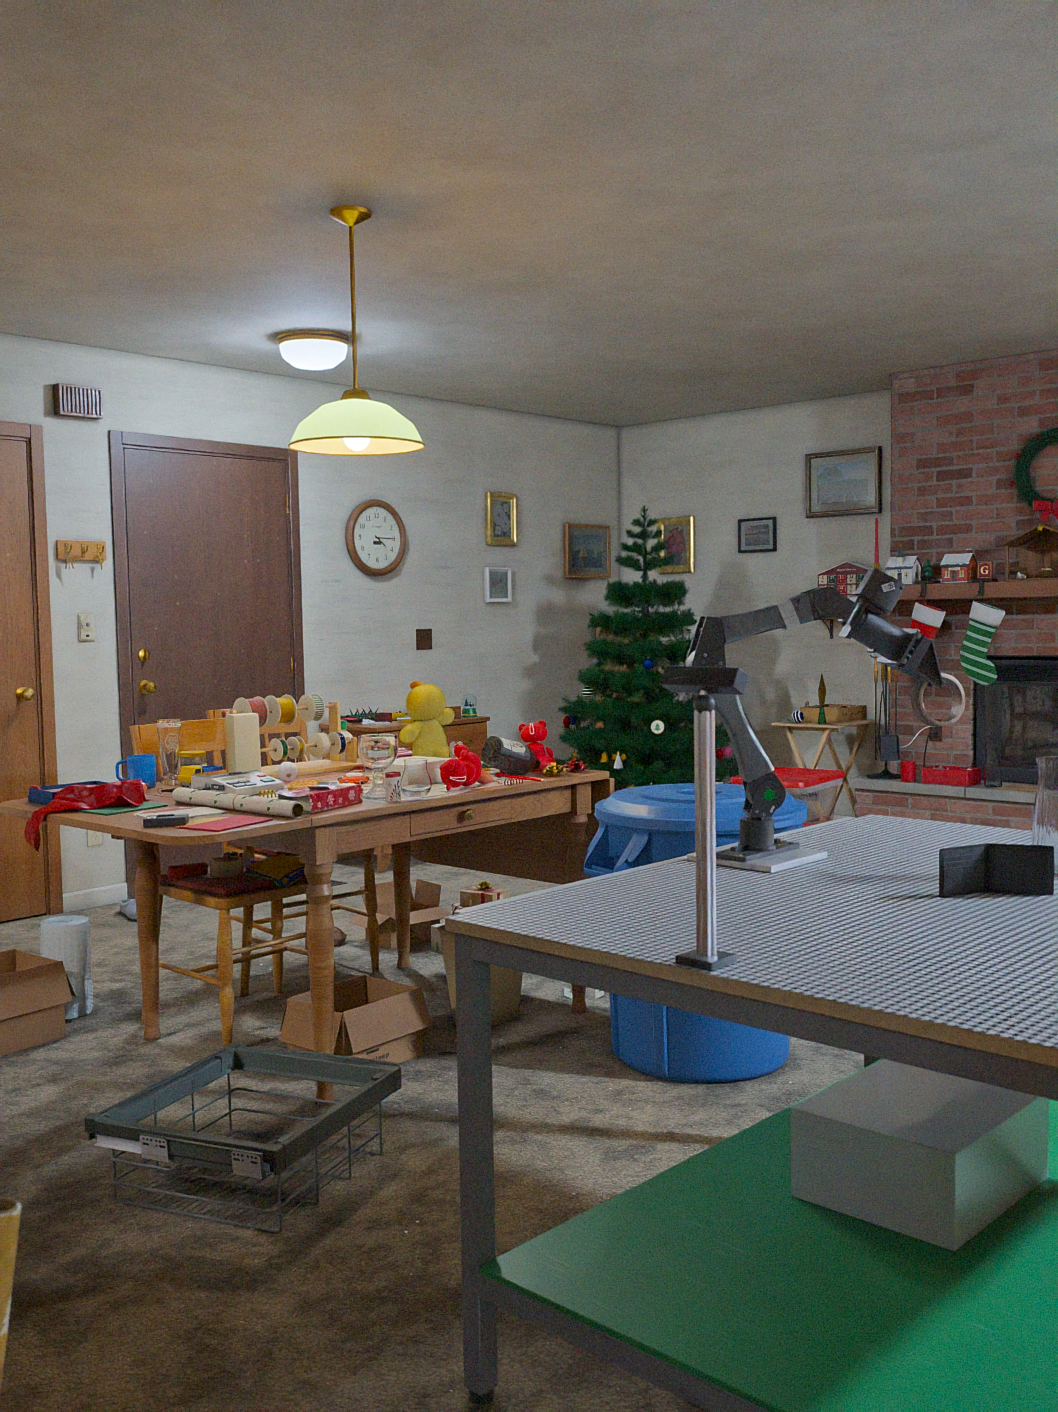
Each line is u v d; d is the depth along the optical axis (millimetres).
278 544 6451
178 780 3821
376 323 5323
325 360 5509
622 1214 2226
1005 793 6103
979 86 3014
